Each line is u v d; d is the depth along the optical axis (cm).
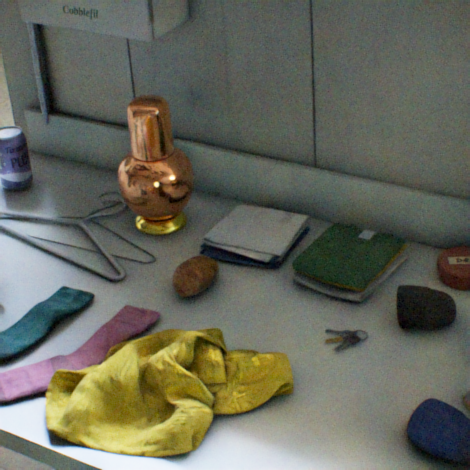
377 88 183.5
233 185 208.2
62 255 193.9
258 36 191.1
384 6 175.4
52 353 170.4
